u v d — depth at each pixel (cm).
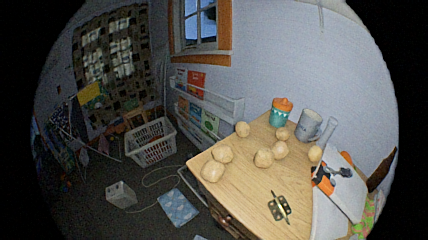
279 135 31.7
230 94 66.8
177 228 67.3
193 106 108.1
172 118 187.0
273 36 31.4
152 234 59.1
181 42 88.7
